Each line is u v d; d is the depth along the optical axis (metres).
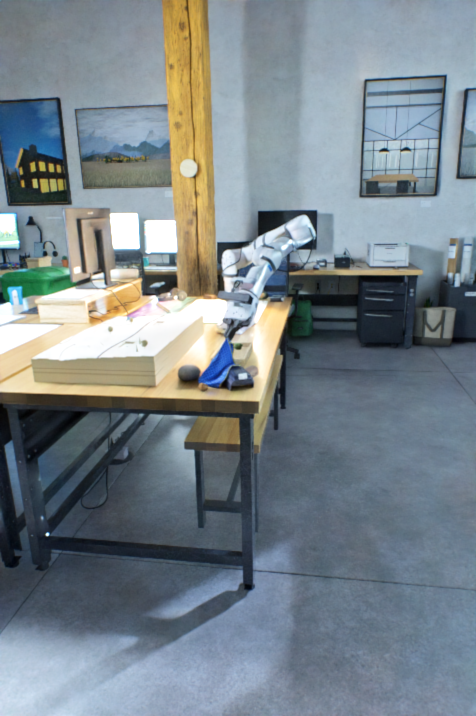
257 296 1.703
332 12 4.711
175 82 3.619
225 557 1.739
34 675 1.470
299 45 4.828
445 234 5.118
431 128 4.825
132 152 5.327
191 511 2.256
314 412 3.321
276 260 1.749
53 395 1.609
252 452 1.663
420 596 1.739
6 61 5.271
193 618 1.664
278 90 4.967
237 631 1.610
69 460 2.741
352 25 4.717
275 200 5.269
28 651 1.551
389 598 1.733
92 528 2.148
